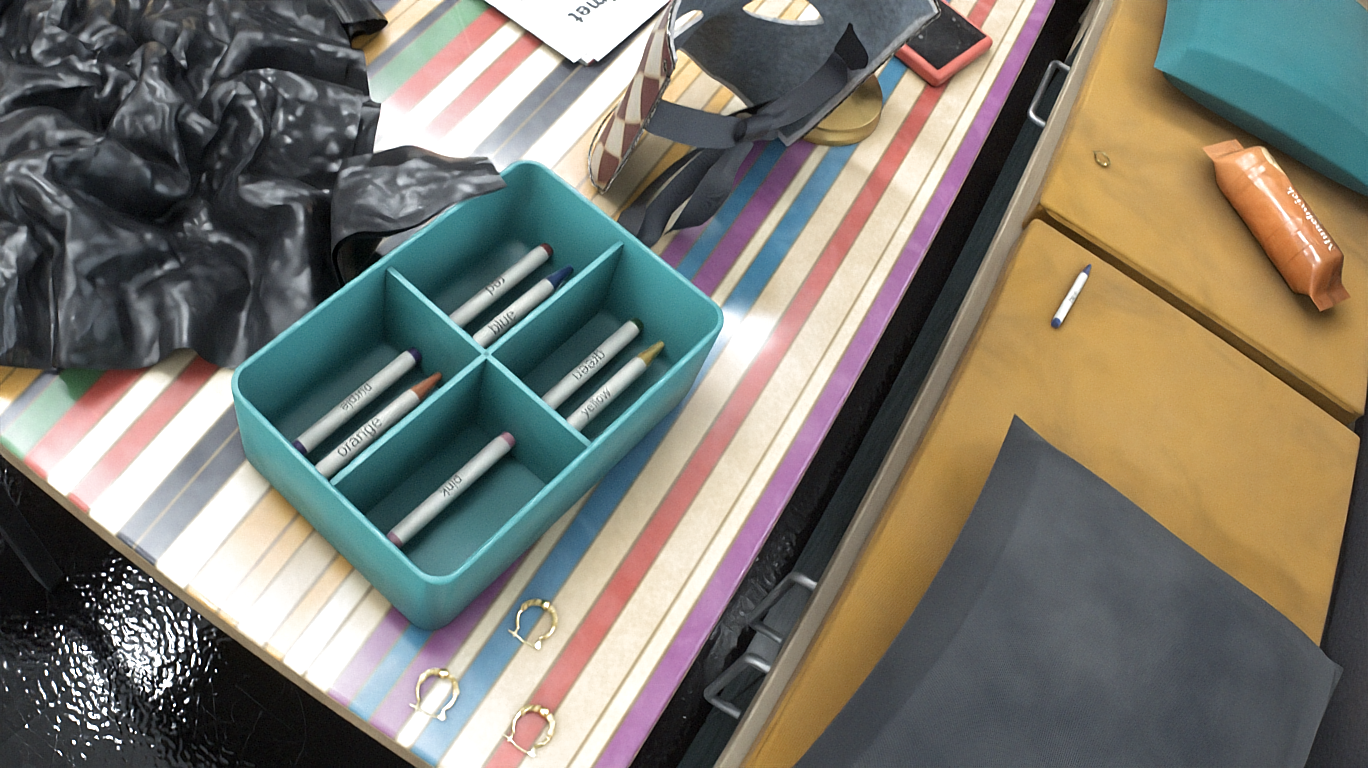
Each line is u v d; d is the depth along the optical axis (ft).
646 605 1.709
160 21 2.006
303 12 2.138
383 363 1.833
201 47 2.003
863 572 2.673
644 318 1.887
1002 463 2.684
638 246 1.776
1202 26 3.704
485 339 1.826
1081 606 2.297
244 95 1.843
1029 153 4.709
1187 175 3.679
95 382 1.727
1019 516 2.483
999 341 3.119
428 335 1.730
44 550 3.635
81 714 3.623
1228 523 2.939
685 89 2.296
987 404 2.997
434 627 1.600
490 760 1.542
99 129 1.894
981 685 2.199
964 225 5.582
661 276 1.783
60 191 1.660
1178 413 3.111
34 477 1.668
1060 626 2.267
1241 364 3.264
